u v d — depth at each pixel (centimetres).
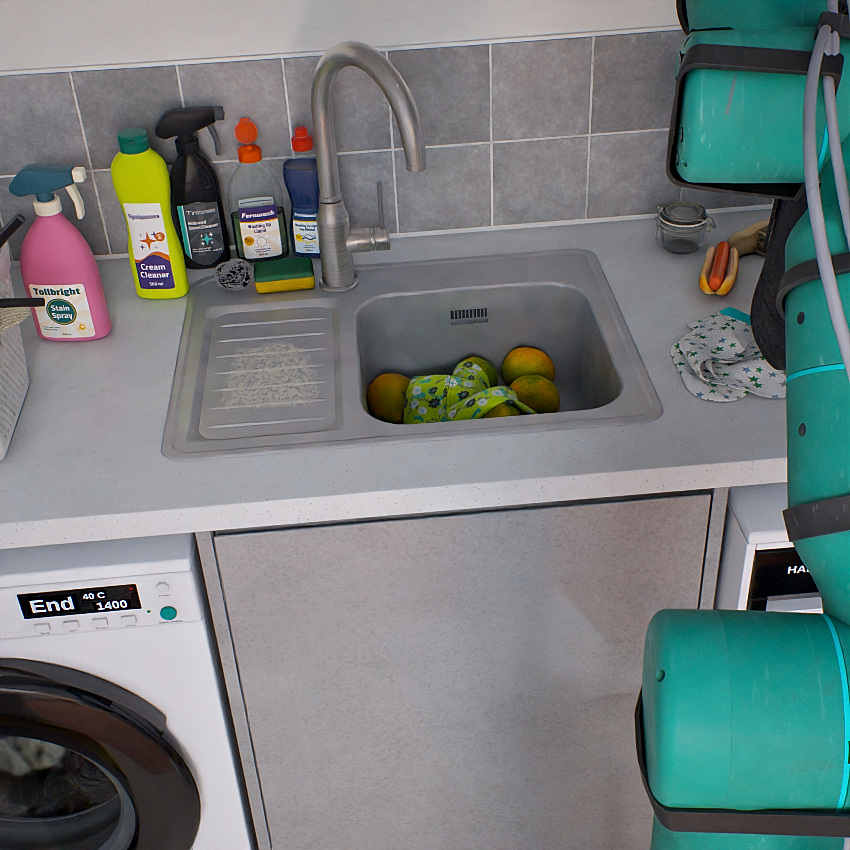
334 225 167.0
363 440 141.8
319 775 164.4
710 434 140.1
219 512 133.9
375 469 137.4
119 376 156.7
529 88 175.5
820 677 65.9
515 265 177.3
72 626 140.6
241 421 147.6
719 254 170.0
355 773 164.8
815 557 70.5
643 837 178.5
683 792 67.1
